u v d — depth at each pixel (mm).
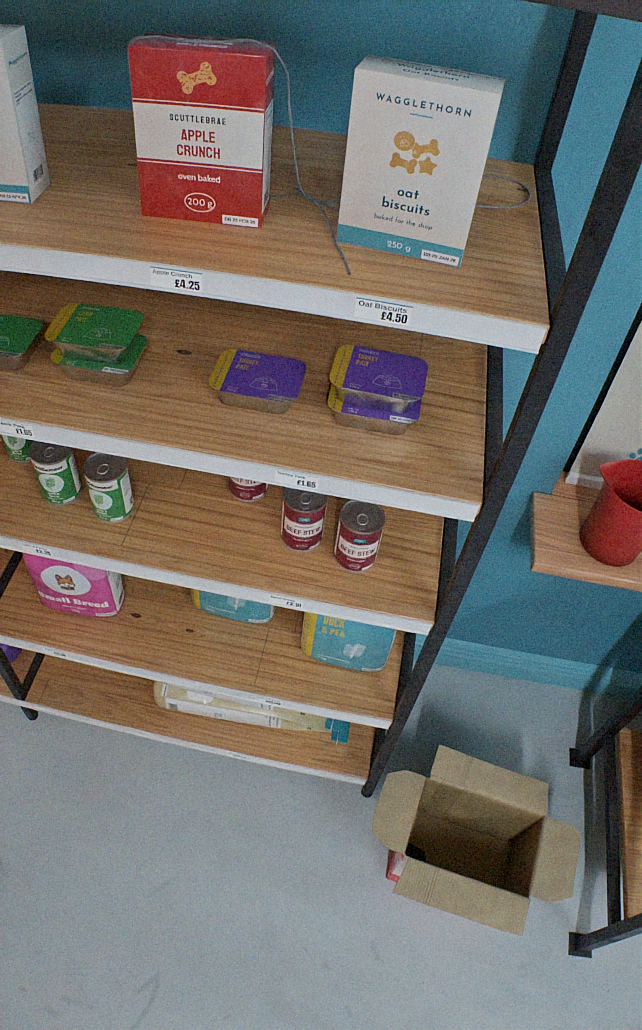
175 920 1612
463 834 1782
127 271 748
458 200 705
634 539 1320
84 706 1817
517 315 710
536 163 959
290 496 1162
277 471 944
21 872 1652
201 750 1895
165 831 1749
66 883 1646
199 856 1714
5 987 1482
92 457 1192
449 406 1035
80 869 1670
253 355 1020
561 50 879
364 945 1600
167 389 1023
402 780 1623
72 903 1617
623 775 1665
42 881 1643
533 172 950
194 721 1813
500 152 1004
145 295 1173
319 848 1746
